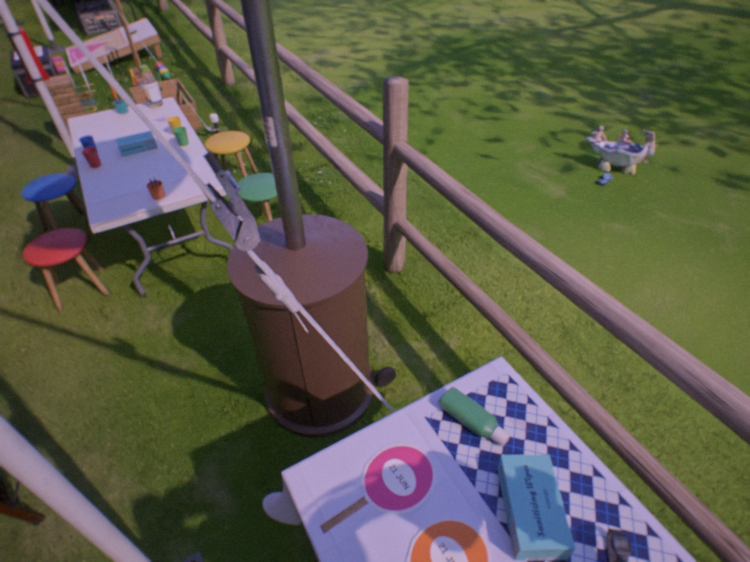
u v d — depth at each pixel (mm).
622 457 1510
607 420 1561
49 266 2461
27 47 2948
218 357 2196
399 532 954
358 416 1938
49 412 1985
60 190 2699
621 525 958
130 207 2155
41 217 2859
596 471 1039
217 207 732
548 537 888
